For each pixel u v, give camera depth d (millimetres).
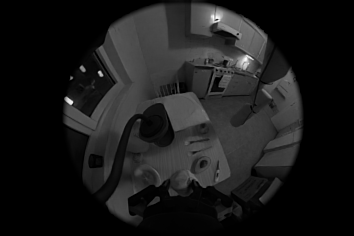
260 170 449
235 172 685
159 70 1164
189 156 321
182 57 1017
